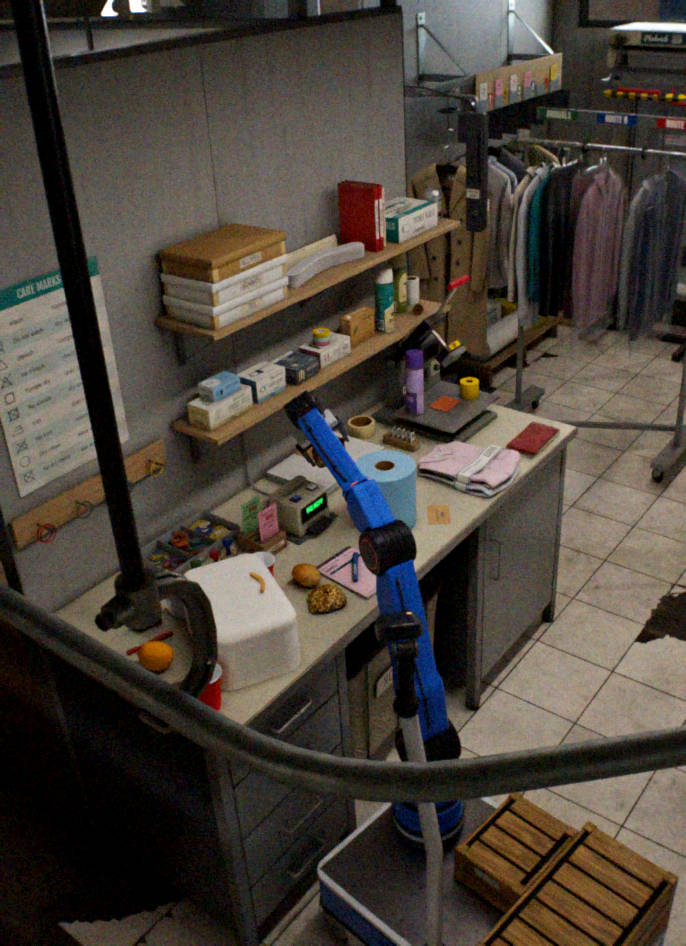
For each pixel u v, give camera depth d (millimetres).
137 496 2790
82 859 2972
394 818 2631
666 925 2367
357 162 3204
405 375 3534
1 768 3323
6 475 2394
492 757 787
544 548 3584
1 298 2240
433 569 3276
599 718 3386
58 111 631
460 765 780
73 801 2992
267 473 3216
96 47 3395
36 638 981
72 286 685
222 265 2495
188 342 2791
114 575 2785
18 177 2193
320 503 2922
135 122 2421
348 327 3214
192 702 864
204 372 2880
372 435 3457
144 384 2695
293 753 802
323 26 2887
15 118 2144
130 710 2403
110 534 2742
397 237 3157
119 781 2657
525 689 3541
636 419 5388
